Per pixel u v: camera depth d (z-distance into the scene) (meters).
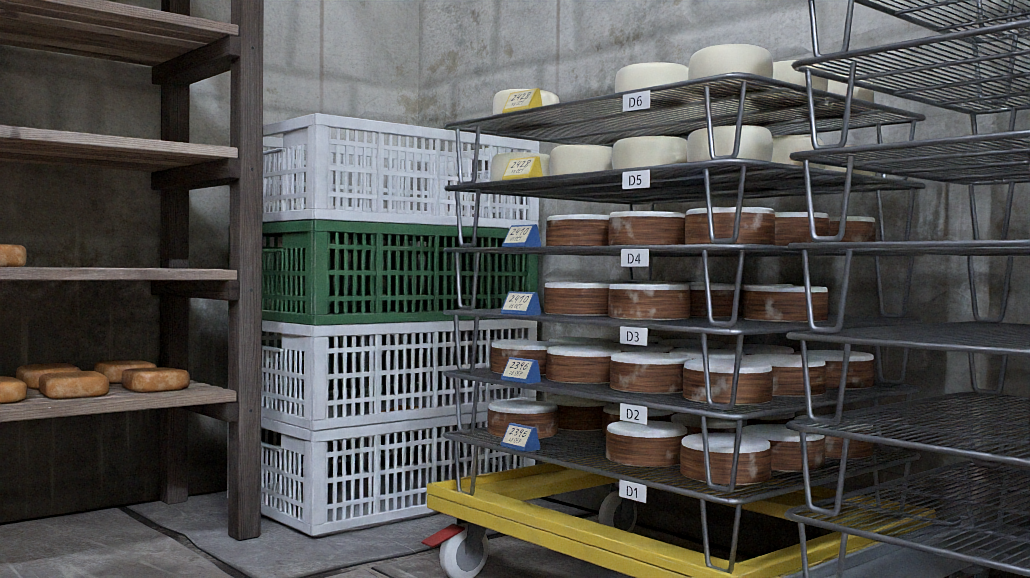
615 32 2.125
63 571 1.701
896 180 1.451
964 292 1.550
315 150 1.886
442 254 2.550
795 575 1.196
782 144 1.380
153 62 2.135
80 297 2.113
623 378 1.416
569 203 2.241
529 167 1.512
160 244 2.197
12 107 2.021
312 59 2.481
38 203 2.055
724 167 1.310
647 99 1.302
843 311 1.116
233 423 1.907
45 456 2.074
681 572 1.249
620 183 1.512
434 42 2.639
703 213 1.304
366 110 2.590
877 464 1.460
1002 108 1.434
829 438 1.478
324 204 1.899
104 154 1.837
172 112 2.163
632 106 1.322
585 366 1.507
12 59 2.018
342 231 1.929
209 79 2.303
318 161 1.889
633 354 1.466
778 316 1.384
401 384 2.500
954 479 1.347
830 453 1.478
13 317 2.027
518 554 1.832
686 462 1.329
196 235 2.286
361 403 1.973
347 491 2.267
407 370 2.046
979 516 1.534
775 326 1.294
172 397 1.805
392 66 2.641
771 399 1.322
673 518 2.002
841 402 1.118
